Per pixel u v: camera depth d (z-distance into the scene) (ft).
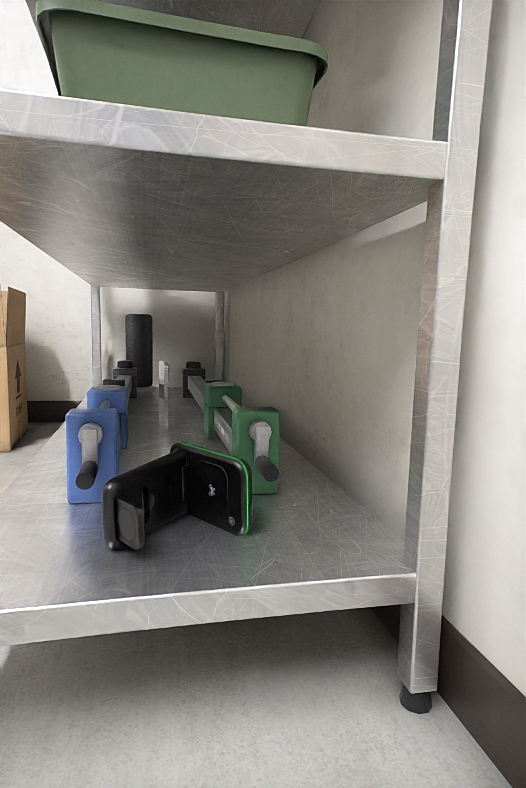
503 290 1.427
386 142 1.375
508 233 1.409
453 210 1.435
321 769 1.424
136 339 5.625
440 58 1.449
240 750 1.478
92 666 1.817
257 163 1.323
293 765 1.434
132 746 1.484
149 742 1.499
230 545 1.738
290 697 1.688
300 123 1.881
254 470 2.239
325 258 2.834
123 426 2.865
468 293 1.579
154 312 6.339
